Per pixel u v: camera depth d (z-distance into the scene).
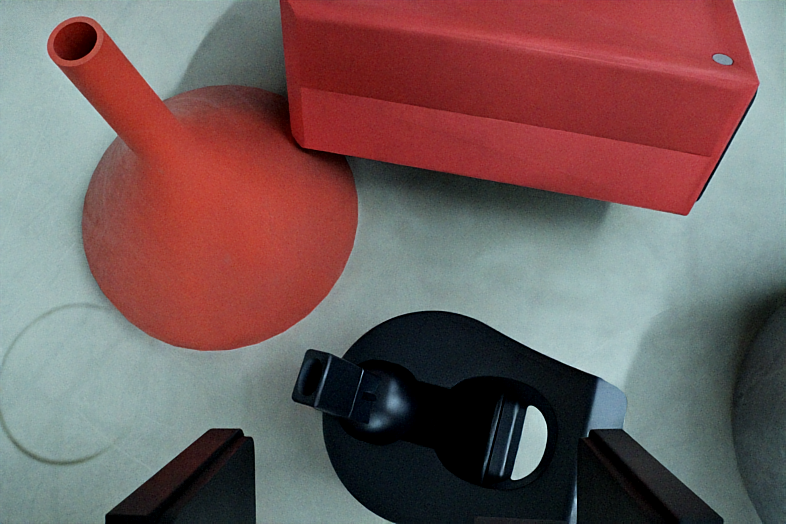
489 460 0.162
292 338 0.219
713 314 0.216
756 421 0.189
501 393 0.163
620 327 0.216
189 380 0.216
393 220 0.229
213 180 0.181
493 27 0.168
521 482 0.144
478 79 0.174
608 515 0.089
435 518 0.147
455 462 0.204
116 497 0.206
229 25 0.255
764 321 0.215
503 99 0.177
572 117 0.177
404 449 0.159
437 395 0.210
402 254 0.226
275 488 0.205
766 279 0.219
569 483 0.129
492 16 0.172
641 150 0.181
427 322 0.169
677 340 0.214
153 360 0.218
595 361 0.213
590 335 0.216
